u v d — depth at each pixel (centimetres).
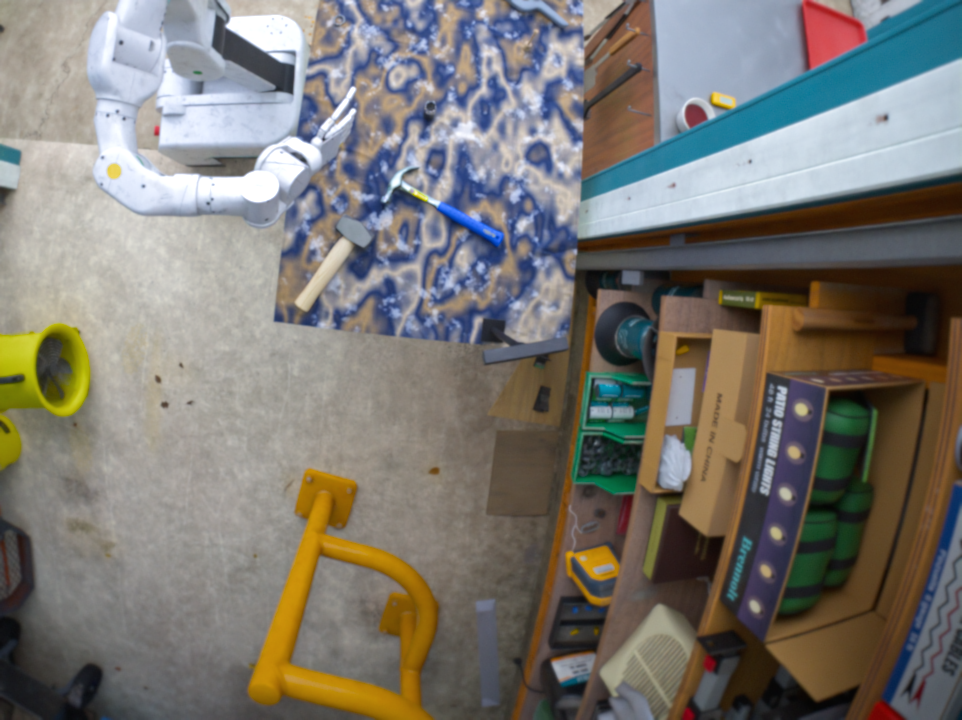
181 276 196.1
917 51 35.9
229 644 177.1
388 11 133.2
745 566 50.4
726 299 84.9
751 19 116.4
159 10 88.0
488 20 133.3
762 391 56.9
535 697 106.8
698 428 78.6
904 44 37.7
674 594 80.5
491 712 173.6
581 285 195.8
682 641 66.3
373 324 124.0
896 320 54.6
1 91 204.7
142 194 84.5
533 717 103.3
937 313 52.4
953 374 28.8
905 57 37.7
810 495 46.3
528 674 163.5
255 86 160.6
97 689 164.5
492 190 128.0
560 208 127.6
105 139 84.5
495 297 125.0
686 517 74.0
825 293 58.4
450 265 125.8
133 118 88.7
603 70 158.4
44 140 202.0
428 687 175.6
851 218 62.8
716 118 77.2
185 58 122.8
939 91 32.6
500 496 186.0
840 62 48.2
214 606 179.5
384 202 124.5
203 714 171.1
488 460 189.2
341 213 126.9
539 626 166.6
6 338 164.1
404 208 127.2
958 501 25.4
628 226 107.2
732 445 67.5
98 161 82.6
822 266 54.1
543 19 133.6
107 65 81.1
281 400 191.1
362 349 193.8
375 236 126.4
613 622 79.9
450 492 187.5
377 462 188.7
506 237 126.7
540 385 192.2
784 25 116.5
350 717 172.9
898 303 58.3
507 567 183.5
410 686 133.4
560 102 130.8
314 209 127.0
